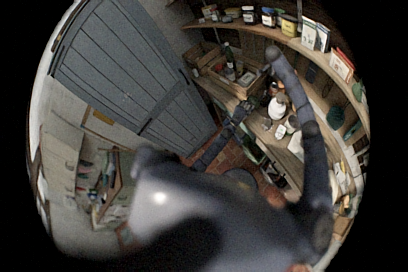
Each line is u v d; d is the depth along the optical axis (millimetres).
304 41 152
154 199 140
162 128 987
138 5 253
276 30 250
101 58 336
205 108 1144
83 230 959
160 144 1095
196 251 52
